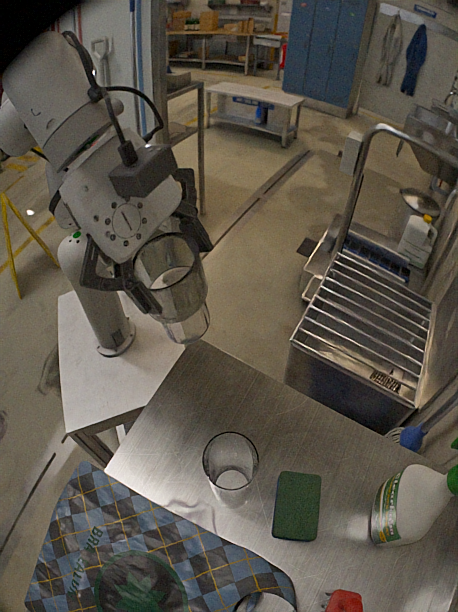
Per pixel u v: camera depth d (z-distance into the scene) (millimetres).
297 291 1910
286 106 2553
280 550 442
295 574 423
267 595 403
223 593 375
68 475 1227
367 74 3358
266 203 2350
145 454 496
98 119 212
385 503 433
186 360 594
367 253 2050
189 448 512
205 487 482
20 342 1538
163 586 385
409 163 3168
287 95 2727
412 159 3258
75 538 393
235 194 2383
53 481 1196
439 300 1328
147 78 1152
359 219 2377
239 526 456
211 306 1793
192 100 3653
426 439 860
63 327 805
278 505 449
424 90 3133
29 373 1451
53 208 526
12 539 997
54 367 1491
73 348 775
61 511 412
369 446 542
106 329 718
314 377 1167
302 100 2684
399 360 1424
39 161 2718
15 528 1030
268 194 2420
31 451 1244
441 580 408
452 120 1835
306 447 533
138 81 1177
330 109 3664
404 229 1849
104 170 240
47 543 382
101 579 370
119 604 358
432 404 936
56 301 1714
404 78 3108
